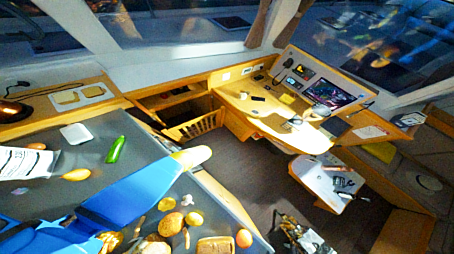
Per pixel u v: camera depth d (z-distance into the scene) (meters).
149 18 1.324
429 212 1.299
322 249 0.874
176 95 1.128
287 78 1.224
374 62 1.170
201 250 0.459
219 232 0.563
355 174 1.357
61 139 0.659
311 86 1.106
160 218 0.558
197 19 1.466
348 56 1.549
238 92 1.207
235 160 1.619
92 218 0.121
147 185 0.124
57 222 0.318
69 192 0.557
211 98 1.328
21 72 0.647
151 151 0.694
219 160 1.590
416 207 1.371
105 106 0.719
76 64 0.731
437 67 1.748
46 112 0.671
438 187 1.250
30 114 0.650
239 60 1.140
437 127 1.253
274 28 1.071
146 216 0.554
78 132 0.657
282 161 1.706
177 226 0.513
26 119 0.639
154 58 0.939
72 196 0.552
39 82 0.716
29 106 0.659
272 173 1.605
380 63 1.148
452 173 1.320
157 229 0.538
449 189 1.377
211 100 1.368
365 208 1.554
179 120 2.640
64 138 0.663
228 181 1.482
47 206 0.525
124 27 1.176
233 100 1.146
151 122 1.714
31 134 0.645
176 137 1.266
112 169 0.625
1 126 0.607
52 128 0.676
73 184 0.573
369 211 1.543
